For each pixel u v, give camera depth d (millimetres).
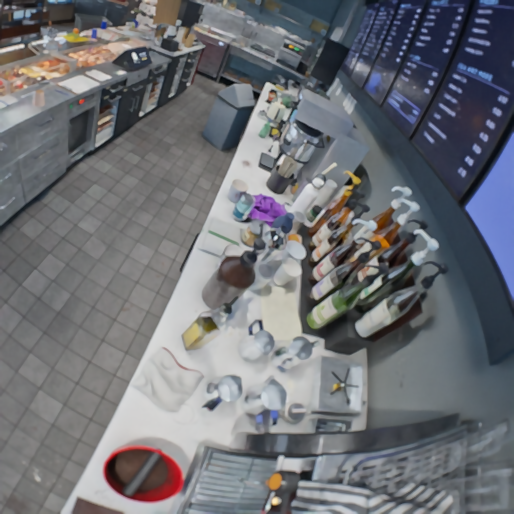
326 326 790
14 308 1133
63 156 1895
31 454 468
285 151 1466
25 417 655
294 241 1017
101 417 859
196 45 3973
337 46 2923
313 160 1543
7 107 1334
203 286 811
